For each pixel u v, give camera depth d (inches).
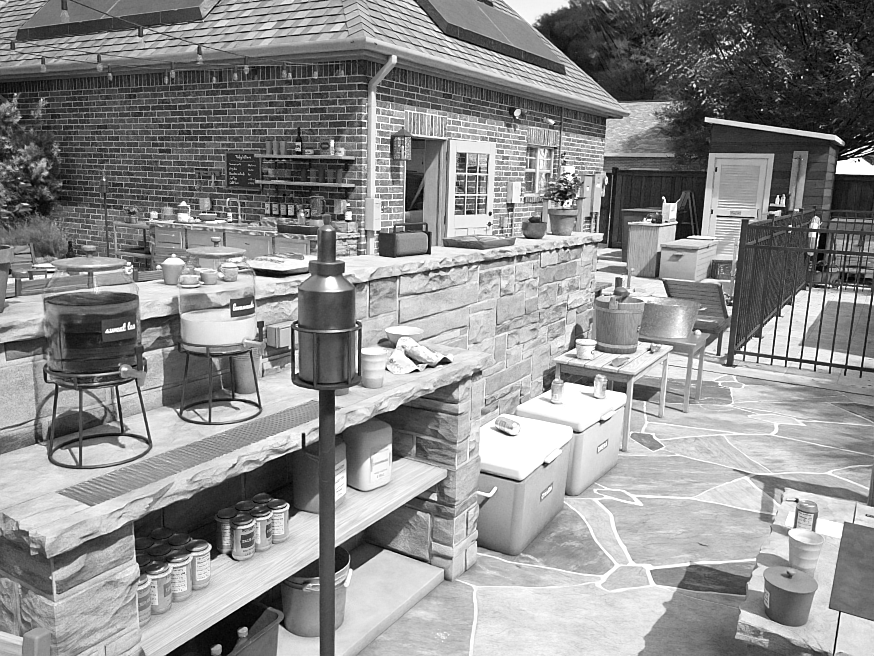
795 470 167.27
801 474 165.04
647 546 130.44
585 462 150.46
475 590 115.14
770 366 261.87
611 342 187.22
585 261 198.72
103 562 61.67
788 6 577.05
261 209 348.16
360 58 305.67
